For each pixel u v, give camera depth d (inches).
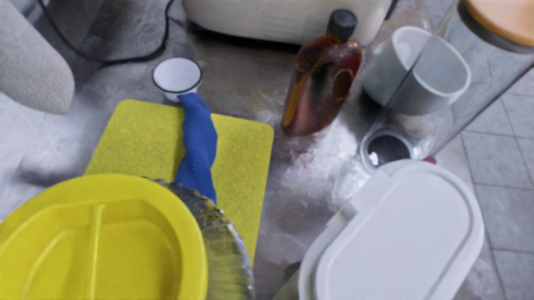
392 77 20.46
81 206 7.07
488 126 66.87
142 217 7.79
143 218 7.83
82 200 7.03
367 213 8.58
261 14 22.18
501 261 52.79
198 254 6.76
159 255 7.55
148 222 7.86
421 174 9.48
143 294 7.12
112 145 19.19
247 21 22.74
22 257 6.83
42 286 6.98
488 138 65.28
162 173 18.69
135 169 18.61
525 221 56.93
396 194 9.06
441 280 7.94
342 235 8.21
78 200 7.02
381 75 21.34
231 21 22.87
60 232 7.44
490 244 54.02
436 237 8.57
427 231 8.62
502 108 69.86
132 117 20.29
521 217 57.21
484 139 65.03
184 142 18.37
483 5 11.33
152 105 20.90
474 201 9.14
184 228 6.99
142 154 19.13
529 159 63.83
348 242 8.22
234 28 23.36
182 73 22.12
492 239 54.51
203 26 23.76
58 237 7.44
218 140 20.19
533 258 53.70
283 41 24.04
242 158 19.76
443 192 9.27
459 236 8.66
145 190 7.30
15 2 18.19
